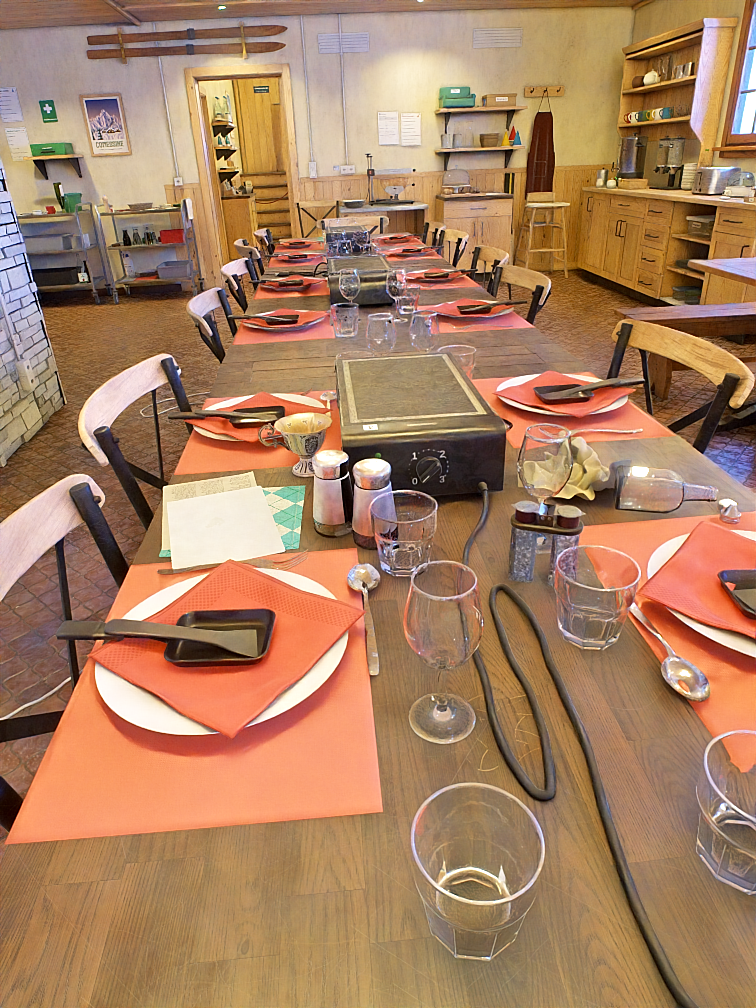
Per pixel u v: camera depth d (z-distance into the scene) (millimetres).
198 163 6672
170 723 575
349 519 883
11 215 3360
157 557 865
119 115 6417
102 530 889
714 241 4531
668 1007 385
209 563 840
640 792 519
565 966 409
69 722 610
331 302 2225
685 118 5228
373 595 770
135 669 642
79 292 7183
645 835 486
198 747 578
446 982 404
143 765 563
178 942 431
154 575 826
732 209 4299
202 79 6465
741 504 926
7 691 1739
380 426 934
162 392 4014
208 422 1244
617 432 1168
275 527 919
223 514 959
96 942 433
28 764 1519
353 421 967
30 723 685
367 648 682
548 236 7309
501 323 1965
